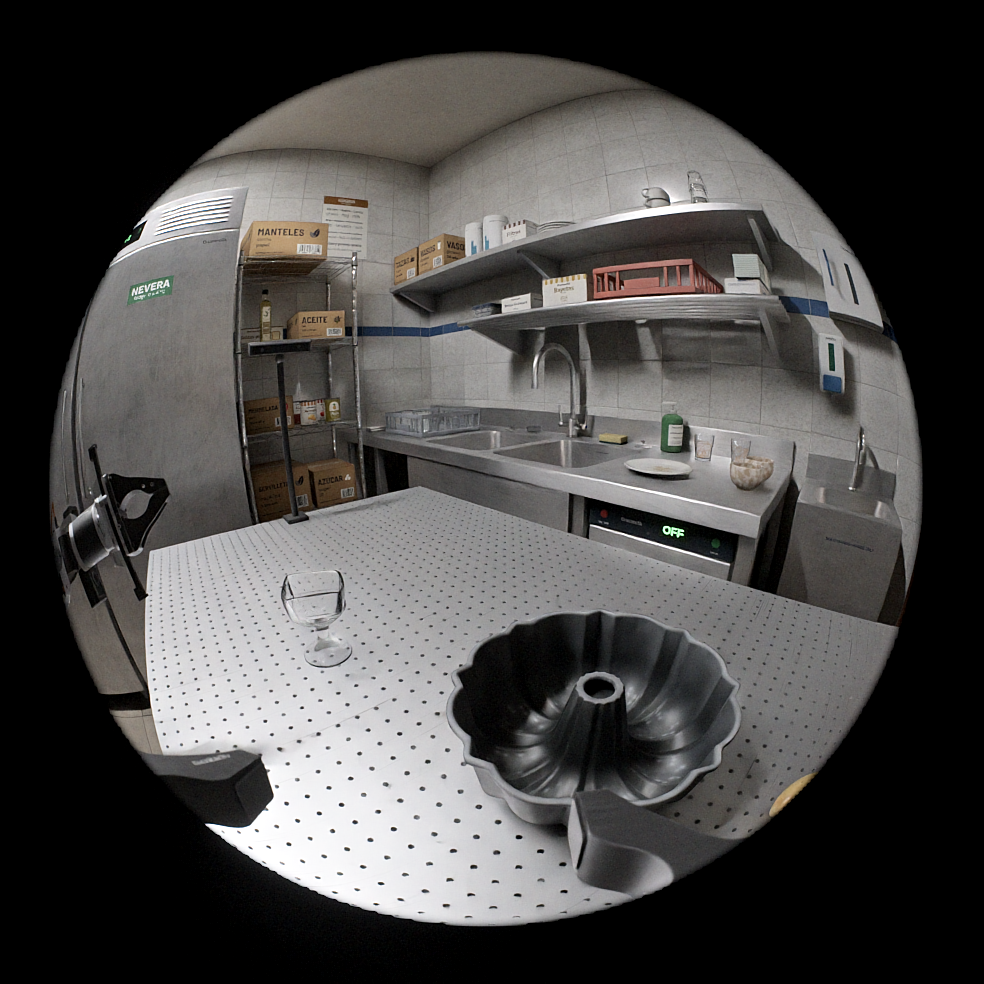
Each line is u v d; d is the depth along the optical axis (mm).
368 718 393
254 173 1435
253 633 531
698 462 1216
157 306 912
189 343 1040
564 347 1759
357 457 2334
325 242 1596
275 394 1929
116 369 855
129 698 1006
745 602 576
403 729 380
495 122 1584
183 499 1130
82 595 809
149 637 463
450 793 299
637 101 1018
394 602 645
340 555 824
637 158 1199
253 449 1904
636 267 1054
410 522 1020
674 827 56
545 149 1506
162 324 948
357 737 363
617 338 1550
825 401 971
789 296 972
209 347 1095
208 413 1146
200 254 963
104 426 864
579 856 62
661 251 1293
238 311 1379
